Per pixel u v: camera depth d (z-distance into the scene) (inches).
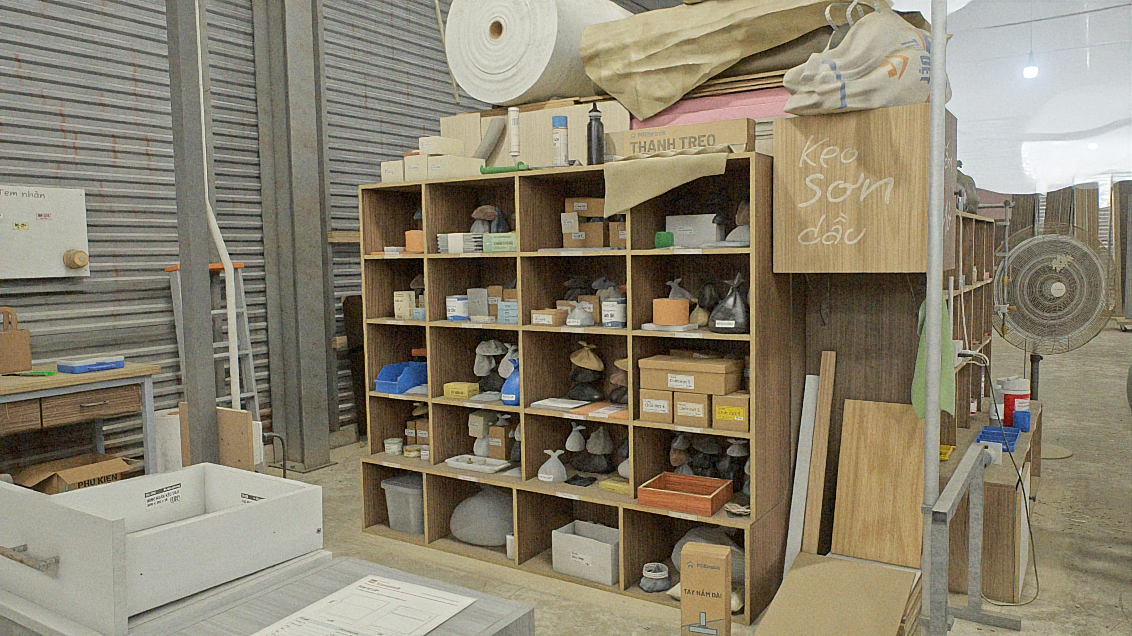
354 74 237.31
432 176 151.31
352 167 237.62
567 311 138.79
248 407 199.32
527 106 166.02
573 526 141.72
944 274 142.22
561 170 131.78
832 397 133.89
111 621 43.42
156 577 46.32
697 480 130.98
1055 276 200.06
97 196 177.03
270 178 208.72
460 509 158.38
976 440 146.21
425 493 150.19
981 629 114.86
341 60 233.11
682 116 147.00
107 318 179.63
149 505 58.88
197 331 64.20
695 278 137.09
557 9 155.74
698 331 123.54
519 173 136.33
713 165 116.71
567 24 158.50
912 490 123.72
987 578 124.63
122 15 179.71
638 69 146.54
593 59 151.69
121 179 180.49
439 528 153.37
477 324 143.43
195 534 48.29
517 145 147.13
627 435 142.23
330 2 228.24
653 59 144.81
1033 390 211.40
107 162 177.83
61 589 46.25
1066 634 113.13
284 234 209.28
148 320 186.95
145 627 44.71
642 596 126.64
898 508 124.11
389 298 163.85
